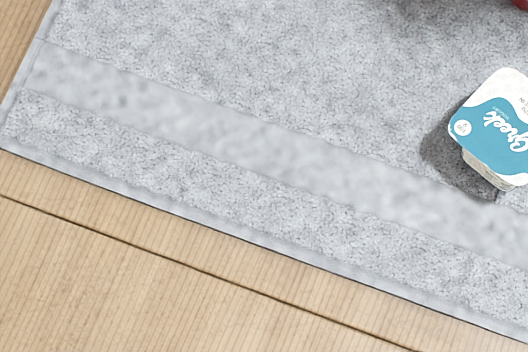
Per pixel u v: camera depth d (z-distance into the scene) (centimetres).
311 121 87.5
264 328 83.7
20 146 87.5
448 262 84.2
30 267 85.3
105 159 87.1
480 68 88.4
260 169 86.5
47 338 83.8
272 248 84.8
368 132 87.1
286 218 85.4
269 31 89.6
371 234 85.0
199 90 88.4
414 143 86.8
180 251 85.4
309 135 87.2
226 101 88.1
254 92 88.3
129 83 88.8
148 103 88.3
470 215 85.2
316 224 85.2
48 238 85.9
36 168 87.5
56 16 90.5
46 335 83.9
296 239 85.0
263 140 87.2
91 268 85.2
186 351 83.3
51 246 85.7
